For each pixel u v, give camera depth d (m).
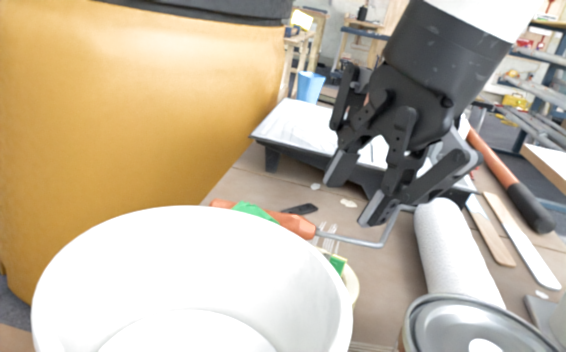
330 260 0.398
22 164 1.141
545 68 6.905
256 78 1.218
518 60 6.937
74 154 1.087
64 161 1.098
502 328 0.270
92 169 1.104
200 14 1.047
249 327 0.324
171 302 0.320
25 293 1.334
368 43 7.283
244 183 0.649
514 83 3.832
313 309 0.272
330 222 0.587
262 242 0.305
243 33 1.135
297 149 0.645
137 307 0.303
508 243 0.634
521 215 0.746
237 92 1.177
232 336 0.313
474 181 0.866
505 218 0.707
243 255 0.313
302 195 0.649
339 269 0.397
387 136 0.317
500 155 4.179
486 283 0.404
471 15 0.247
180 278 0.316
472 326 0.264
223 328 0.318
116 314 0.288
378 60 7.336
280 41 1.348
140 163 1.117
